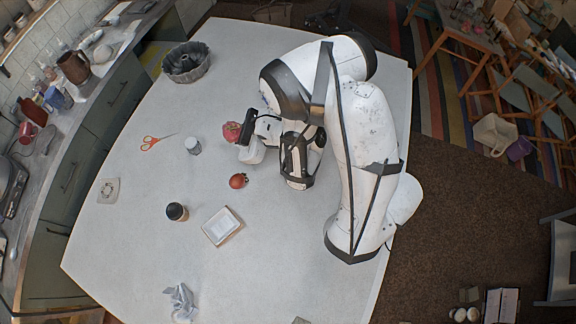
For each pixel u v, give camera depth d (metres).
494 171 1.600
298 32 1.215
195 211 0.823
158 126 0.976
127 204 0.831
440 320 1.168
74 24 0.987
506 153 1.671
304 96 0.326
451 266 1.321
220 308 0.685
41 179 0.675
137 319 0.649
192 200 0.840
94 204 0.827
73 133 0.794
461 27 1.254
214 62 1.126
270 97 0.349
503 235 1.367
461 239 1.394
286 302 0.695
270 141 0.693
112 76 0.958
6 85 0.659
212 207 0.829
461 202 1.508
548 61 1.257
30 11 0.635
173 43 1.535
